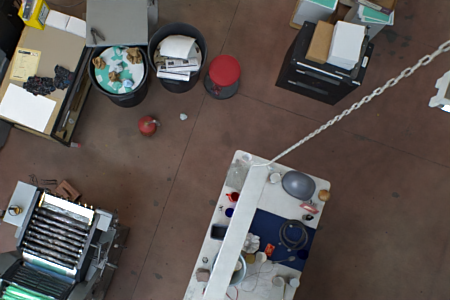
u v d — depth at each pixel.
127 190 4.727
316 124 4.781
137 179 4.736
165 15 4.886
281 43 4.856
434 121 4.780
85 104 4.806
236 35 4.865
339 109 4.794
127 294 4.637
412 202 4.708
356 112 4.790
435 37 4.857
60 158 4.757
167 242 4.680
